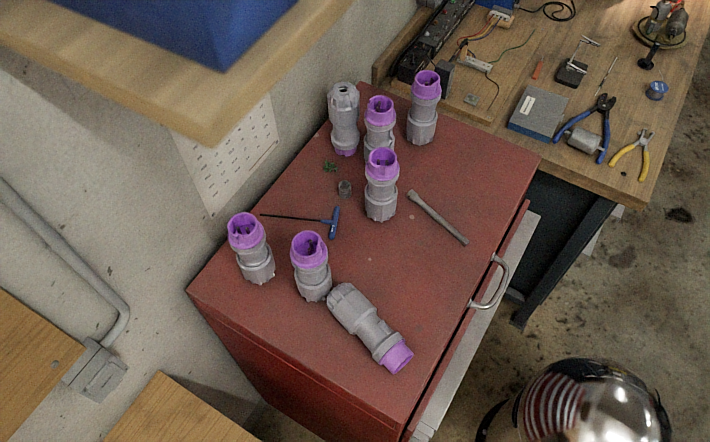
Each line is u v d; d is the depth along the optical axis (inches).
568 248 54.67
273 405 61.99
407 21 51.10
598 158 44.57
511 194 38.56
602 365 45.95
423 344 32.63
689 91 98.10
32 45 11.60
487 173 39.65
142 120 25.56
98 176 24.63
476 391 69.31
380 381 31.46
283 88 36.08
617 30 54.26
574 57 49.06
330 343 32.81
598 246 80.60
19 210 20.73
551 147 45.93
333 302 32.34
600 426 41.85
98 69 10.98
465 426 66.96
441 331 33.05
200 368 44.56
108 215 26.41
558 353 71.75
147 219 29.34
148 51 11.25
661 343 72.07
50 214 23.09
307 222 37.68
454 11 52.74
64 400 29.86
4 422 25.48
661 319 73.96
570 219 53.46
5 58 18.21
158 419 36.21
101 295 28.69
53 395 28.78
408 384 31.32
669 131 46.64
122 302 29.51
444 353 37.81
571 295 76.33
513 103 48.89
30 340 24.64
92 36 11.58
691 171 87.93
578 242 53.05
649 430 41.58
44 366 26.31
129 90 10.65
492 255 36.96
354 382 31.47
